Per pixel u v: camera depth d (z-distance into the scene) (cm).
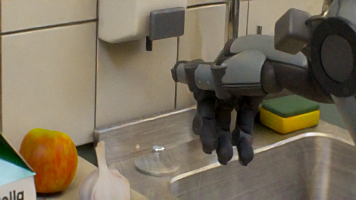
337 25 46.4
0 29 98.3
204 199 116.0
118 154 114.4
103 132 111.6
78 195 96.5
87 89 109.8
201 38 123.2
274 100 134.5
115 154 114.0
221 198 118.5
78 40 106.9
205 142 67.3
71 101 108.2
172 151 120.1
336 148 130.8
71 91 107.9
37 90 103.9
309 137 131.3
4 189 49.2
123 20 103.6
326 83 48.2
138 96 116.7
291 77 59.2
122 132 114.1
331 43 47.1
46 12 102.4
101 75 111.0
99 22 107.9
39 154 92.7
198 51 123.3
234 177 119.9
